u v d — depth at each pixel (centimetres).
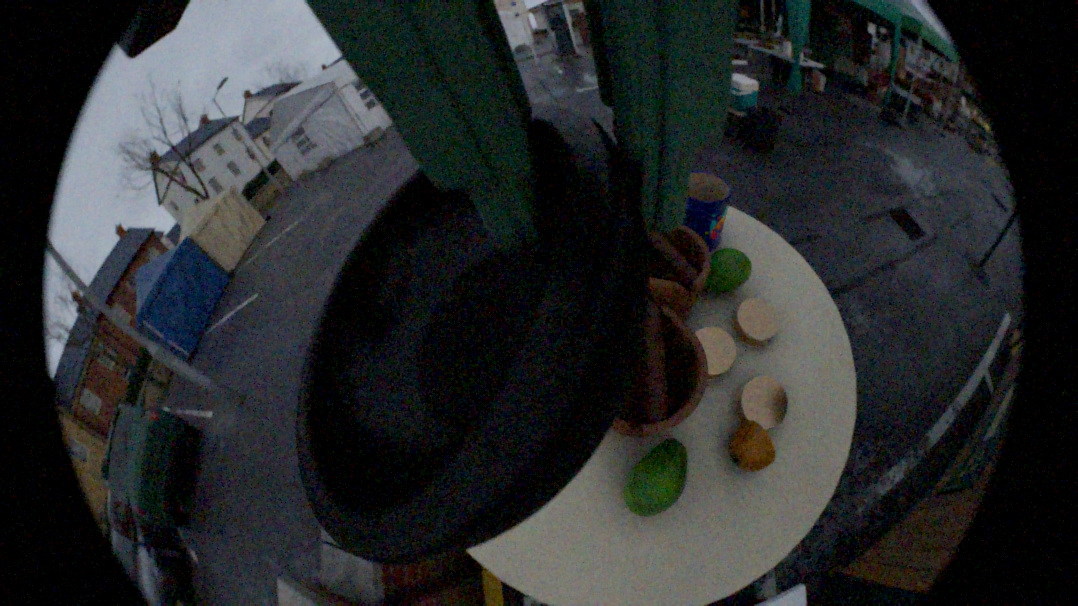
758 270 34.6
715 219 33.8
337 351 9.6
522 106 5.3
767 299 31.8
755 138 193.4
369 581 47.4
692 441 26.1
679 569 18.3
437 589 67.5
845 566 32.0
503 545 24.8
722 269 31.3
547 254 9.0
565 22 575.5
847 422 18.9
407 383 10.1
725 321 32.4
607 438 29.4
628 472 26.5
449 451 7.3
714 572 16.7
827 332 25.7
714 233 35.9
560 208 7.8
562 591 20.1
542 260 9.2
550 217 8.6
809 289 29.8
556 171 6.8
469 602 74.0
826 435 19.6
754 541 17.0
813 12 207.7
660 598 16.9
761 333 27.7
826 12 187.0
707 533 19.7
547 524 25.3
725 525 19.4
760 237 37.4
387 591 51.2
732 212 42.1
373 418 8.6
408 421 8.8
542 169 7.5
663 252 29.9
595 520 24.3
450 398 9.2
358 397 9.1
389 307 11.5
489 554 24.4
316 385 8.1
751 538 17.4
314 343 8.9
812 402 22.5
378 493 5.2
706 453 24.8
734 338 30.8
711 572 16.8
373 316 11.1
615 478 26.5
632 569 19.9
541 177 7.1
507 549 24.4
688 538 20.1
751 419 23.1
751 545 16.9
